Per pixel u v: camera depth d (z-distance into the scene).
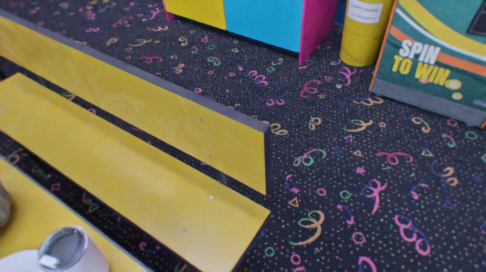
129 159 1.248
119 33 2.750
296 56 2.362
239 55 2.441
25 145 1.331
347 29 2.122
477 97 1.686
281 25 2.185
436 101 1.825
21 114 1.458
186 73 2.332
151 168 1.212
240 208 1.077
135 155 1.259
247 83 2.218
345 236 1.460
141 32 2.740
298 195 1.611
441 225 1.468
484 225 1.458
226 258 0.971
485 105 1.690
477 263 1.354
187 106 0.865
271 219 1.535
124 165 1.230
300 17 2.062
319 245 1.440
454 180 1.617
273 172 1.712
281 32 2.222
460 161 1.689
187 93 0.852
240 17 2.343
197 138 0.959
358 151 1.771
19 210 0.787
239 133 0.806
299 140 1.848
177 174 1.186
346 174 1.677
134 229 1.547
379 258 1.388
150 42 2.630
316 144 1.821
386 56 1.818
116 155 1.265
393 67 1.837
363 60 2.207
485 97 1.664
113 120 2.052
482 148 1.735
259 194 1.628
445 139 1.790
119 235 1.532
